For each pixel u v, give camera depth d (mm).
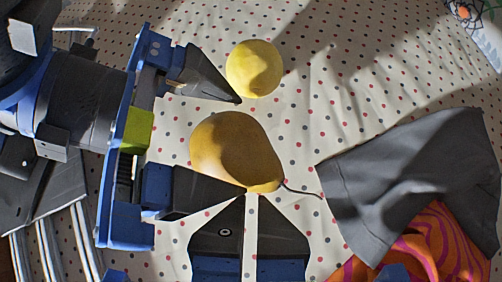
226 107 287
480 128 248
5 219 233
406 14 322
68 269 234
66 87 108
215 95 201
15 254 224
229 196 161
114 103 125
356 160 249
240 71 238
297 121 275
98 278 212
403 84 281
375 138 259
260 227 134
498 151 239
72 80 111
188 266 233
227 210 151
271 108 282
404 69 288
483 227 202
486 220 207
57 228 253
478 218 209
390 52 298
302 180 254
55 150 111
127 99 128
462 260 174
